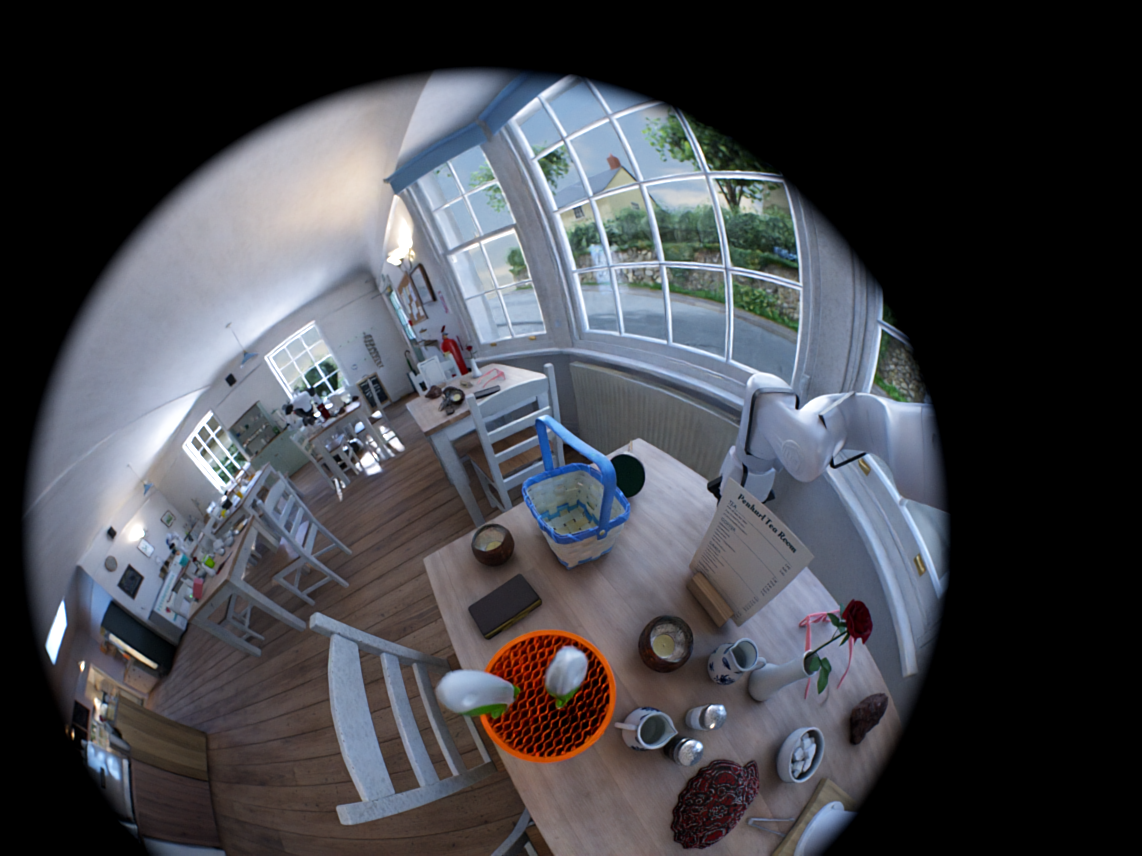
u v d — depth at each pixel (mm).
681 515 456
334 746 982
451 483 2079
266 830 520
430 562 600
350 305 3198
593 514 501
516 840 312
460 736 923
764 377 158
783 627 234
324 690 1236
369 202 872
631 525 487
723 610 290
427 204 761
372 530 2074
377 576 1709
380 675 1223
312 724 1092
